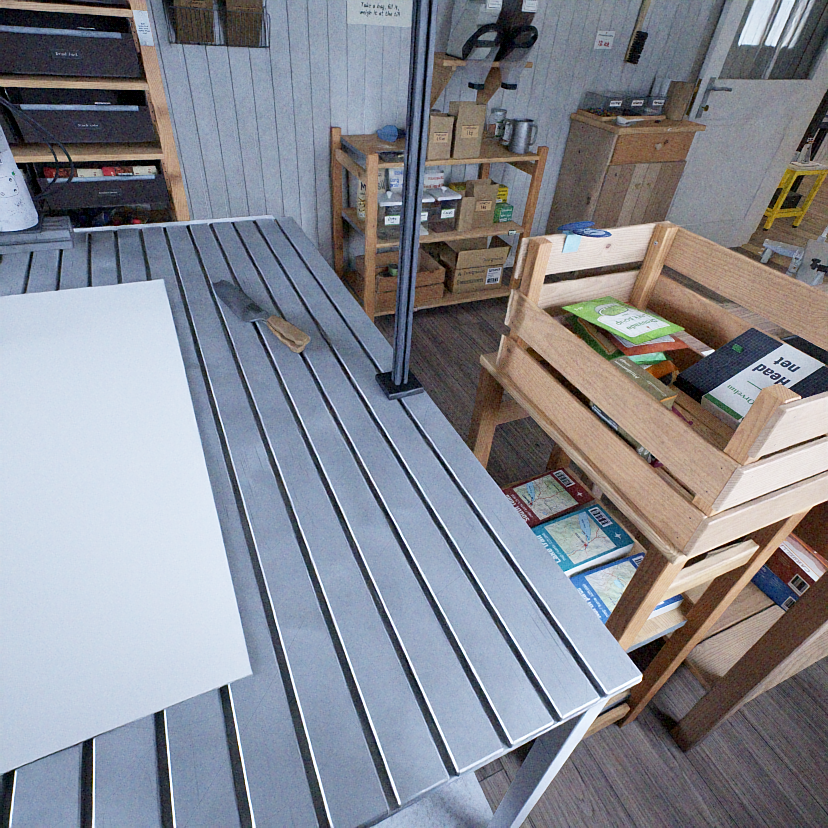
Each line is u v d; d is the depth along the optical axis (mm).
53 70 1612
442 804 968
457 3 2401
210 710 459
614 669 512
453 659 508
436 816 954
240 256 1181
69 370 811
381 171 2516
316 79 2346
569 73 2821
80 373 808
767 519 707
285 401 794
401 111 2577
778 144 3527
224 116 2286
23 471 650
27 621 507
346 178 2667
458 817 955
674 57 3029
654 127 2766
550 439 2128
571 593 573
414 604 549
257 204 2558
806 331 763
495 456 2027
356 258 2732
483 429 1090
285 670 501
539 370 860
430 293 2737
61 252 1156
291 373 851
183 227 1285
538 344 847
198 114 2243
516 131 2425
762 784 1237
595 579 1042
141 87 1710
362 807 414
